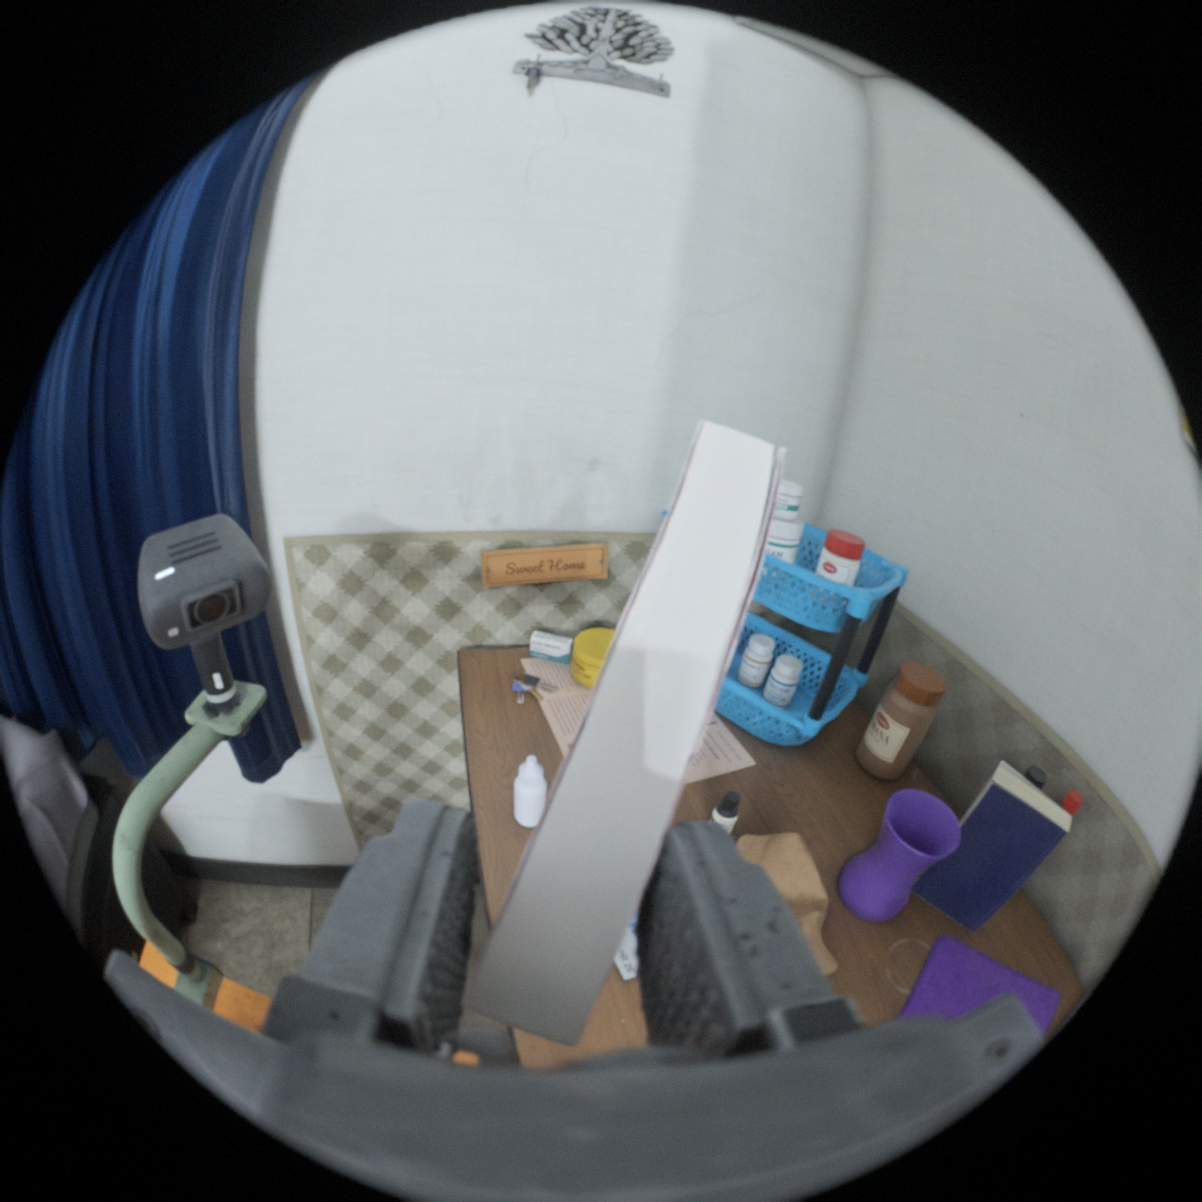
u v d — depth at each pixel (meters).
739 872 0.067
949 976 0.342
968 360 0.525
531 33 0.328
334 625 0.745
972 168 0.352
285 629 0.728
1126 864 0.273
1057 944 0.331
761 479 0.120
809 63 0.402
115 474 0.459
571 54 0.382
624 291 0.623
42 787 0.372
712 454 0.122
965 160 0.354
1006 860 0.359
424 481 0.687
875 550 0.763
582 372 0.671
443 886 0.058
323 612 0.729
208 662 0.311
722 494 0.116
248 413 0.556
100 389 0.376
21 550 0.369
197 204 0.275
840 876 0.471
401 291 0.545
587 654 0.722
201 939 0.782
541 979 0.068
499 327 0.609
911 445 0.662
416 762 0.924
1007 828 0.359
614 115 0.468
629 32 0.355
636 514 0.805
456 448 0.678
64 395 0.305
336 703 0.813
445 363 0.614
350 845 1.005
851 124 0.501
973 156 0.329
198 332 0.387
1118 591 0.352
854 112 0.482
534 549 0.770
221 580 0.239
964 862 0.400
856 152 0.540
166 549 0.228
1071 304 0.320
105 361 0.361
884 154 0.514
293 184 0.403
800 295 0.679
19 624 0.389
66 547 0.402
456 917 0.065
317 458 0.622
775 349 0.719
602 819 0.081
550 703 0.700
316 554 0.682
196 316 0.373
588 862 0.078
